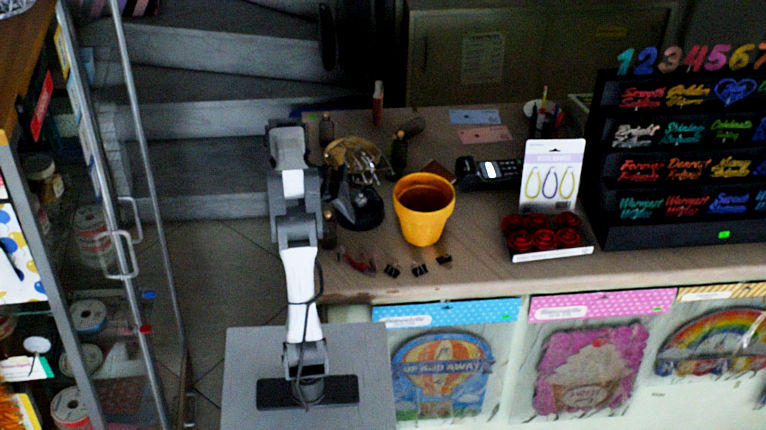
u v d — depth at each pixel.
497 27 2.984
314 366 1.652
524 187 2.062
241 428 1.638
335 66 3.452
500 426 2.392
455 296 1.979
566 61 3.127
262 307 3.059
